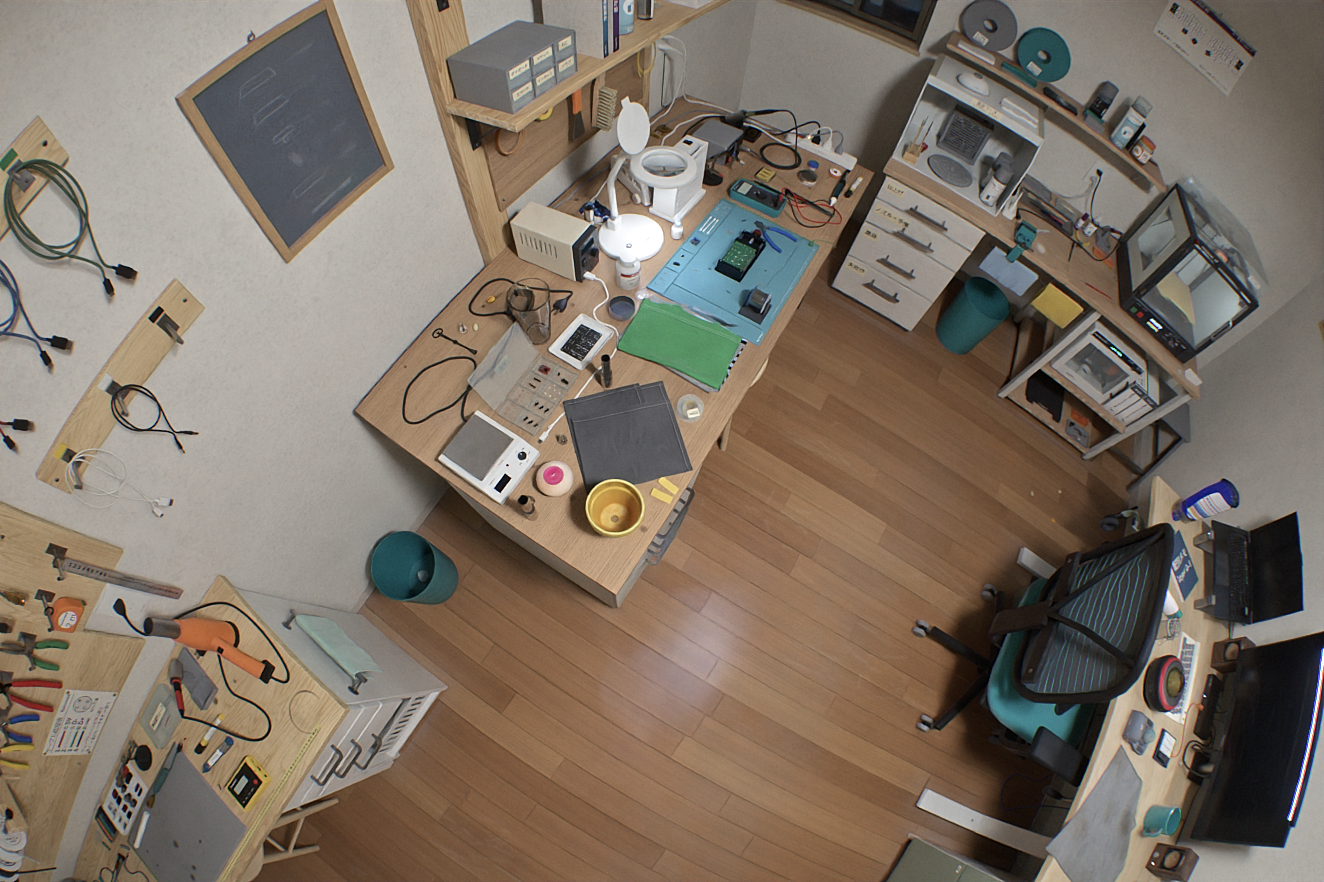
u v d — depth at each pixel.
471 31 0.765
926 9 1.301
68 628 0.509
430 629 1.596
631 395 1.083
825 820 1.357
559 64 0.784
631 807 1.391
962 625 1.588
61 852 0.532
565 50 0.794
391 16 0.610
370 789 1.380
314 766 0.843
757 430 1.868
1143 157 0.998
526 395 1.086
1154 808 0.671
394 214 0.913
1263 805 0.359
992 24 1.144
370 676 1.063
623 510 0.984
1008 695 1.082
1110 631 0.758
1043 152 1.413
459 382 1.098
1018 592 1.607
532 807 1.386
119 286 0.486
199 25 0.370
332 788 0.986
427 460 1.030
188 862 0.661
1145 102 0.946
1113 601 0.798
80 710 0.592
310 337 0.895
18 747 0.408
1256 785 0.415
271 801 0.751
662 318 1.145
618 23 0.816
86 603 0.580
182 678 0.777
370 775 1.261
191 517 0.802
